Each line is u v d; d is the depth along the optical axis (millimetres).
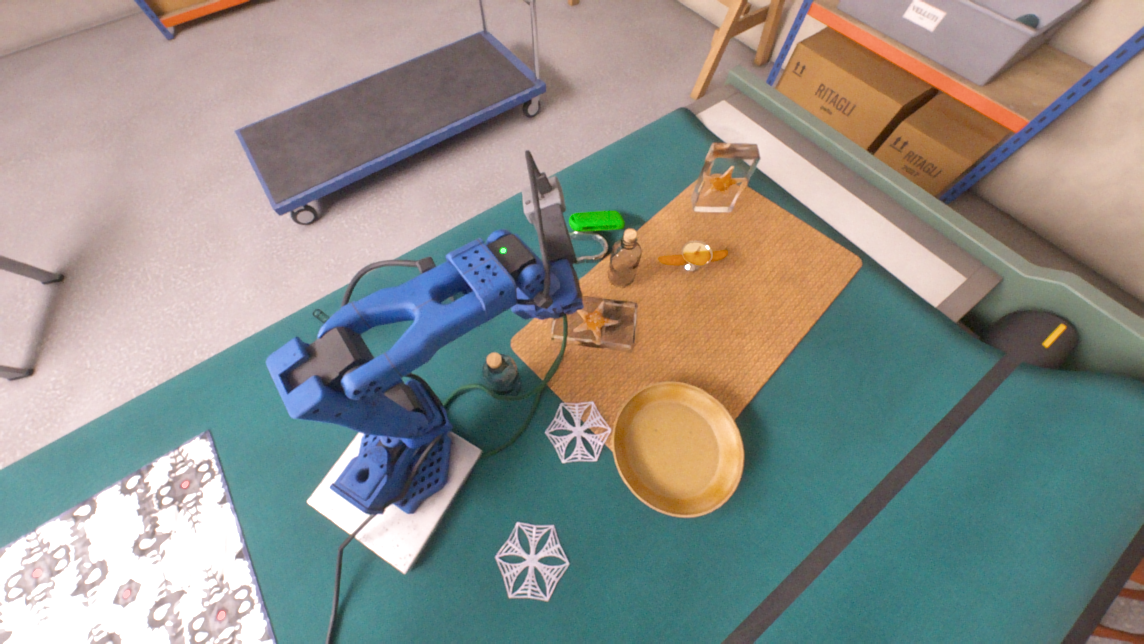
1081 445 391
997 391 480
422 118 1757
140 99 2100
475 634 397
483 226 613
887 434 474
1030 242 1636
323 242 1675
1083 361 548
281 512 448
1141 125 1299
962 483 415
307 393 240
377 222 1718
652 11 2407
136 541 435
